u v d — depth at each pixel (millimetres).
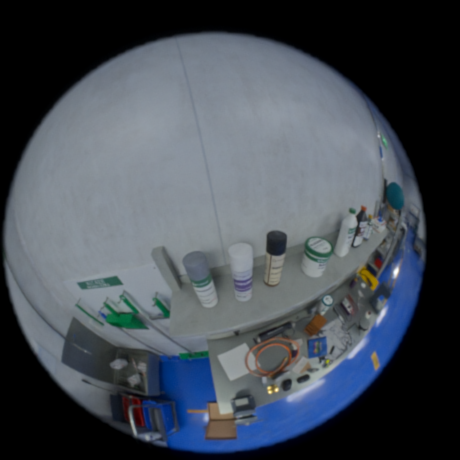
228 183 368
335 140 284
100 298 530
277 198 411
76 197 279
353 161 331
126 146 256
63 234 323
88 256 405
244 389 458
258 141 307
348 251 445
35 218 205
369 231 399
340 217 502
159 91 175
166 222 401
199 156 316
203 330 346
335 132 261
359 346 548
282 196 409
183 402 691
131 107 185
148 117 223
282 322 840
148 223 392
